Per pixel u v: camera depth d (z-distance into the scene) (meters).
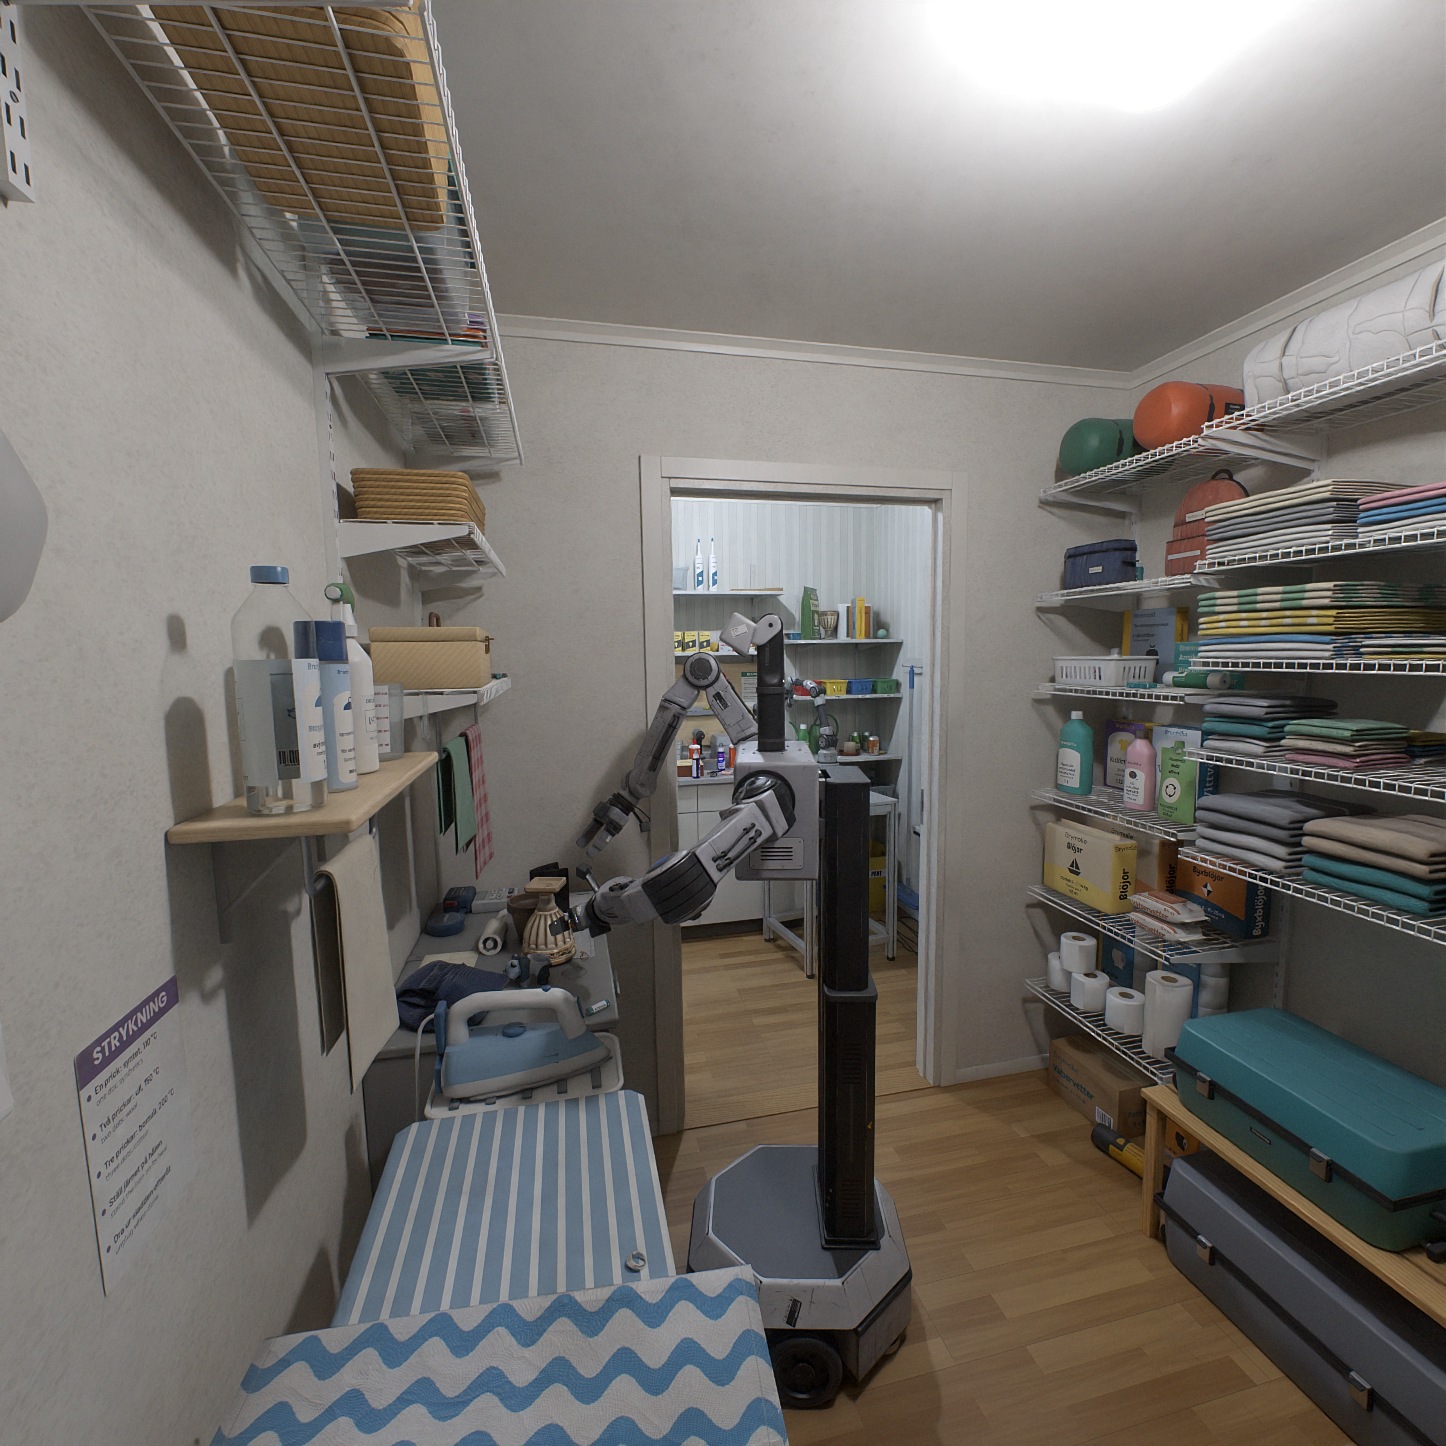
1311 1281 1.423
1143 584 2.009
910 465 2.242
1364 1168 1.335
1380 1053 1.724
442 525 1.231
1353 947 1.777
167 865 0.679
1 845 0.481
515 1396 0.636
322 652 0.820
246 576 0.876
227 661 0.818
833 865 1.470
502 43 1.046
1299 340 1.547
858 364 2.157
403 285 1.022
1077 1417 1.412
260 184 0.791
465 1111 1.085
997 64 1.097
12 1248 0.474
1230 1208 1.608
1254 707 1.625
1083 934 2.350
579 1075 1.175
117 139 0.641
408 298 1.049
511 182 1.358
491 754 2.032
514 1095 1.123
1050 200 1.436
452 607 1.968
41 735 0.522
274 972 0.911
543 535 2.005
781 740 1.518
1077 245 1.599
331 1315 1.057
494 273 1.684
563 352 1.968
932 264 1.673
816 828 1.389
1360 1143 1.346
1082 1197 1.983
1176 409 1.785
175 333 0.730
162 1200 0.645
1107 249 1.617
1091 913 2.585
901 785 4.179
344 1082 1.163
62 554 0.552
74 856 0.552
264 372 0.954
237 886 0.820
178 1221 0.671
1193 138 1.262
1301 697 1.686
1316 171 1.353
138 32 0.679
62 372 0.559
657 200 1.420
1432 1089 1.477
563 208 1.441
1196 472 2.165
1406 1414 1.255
